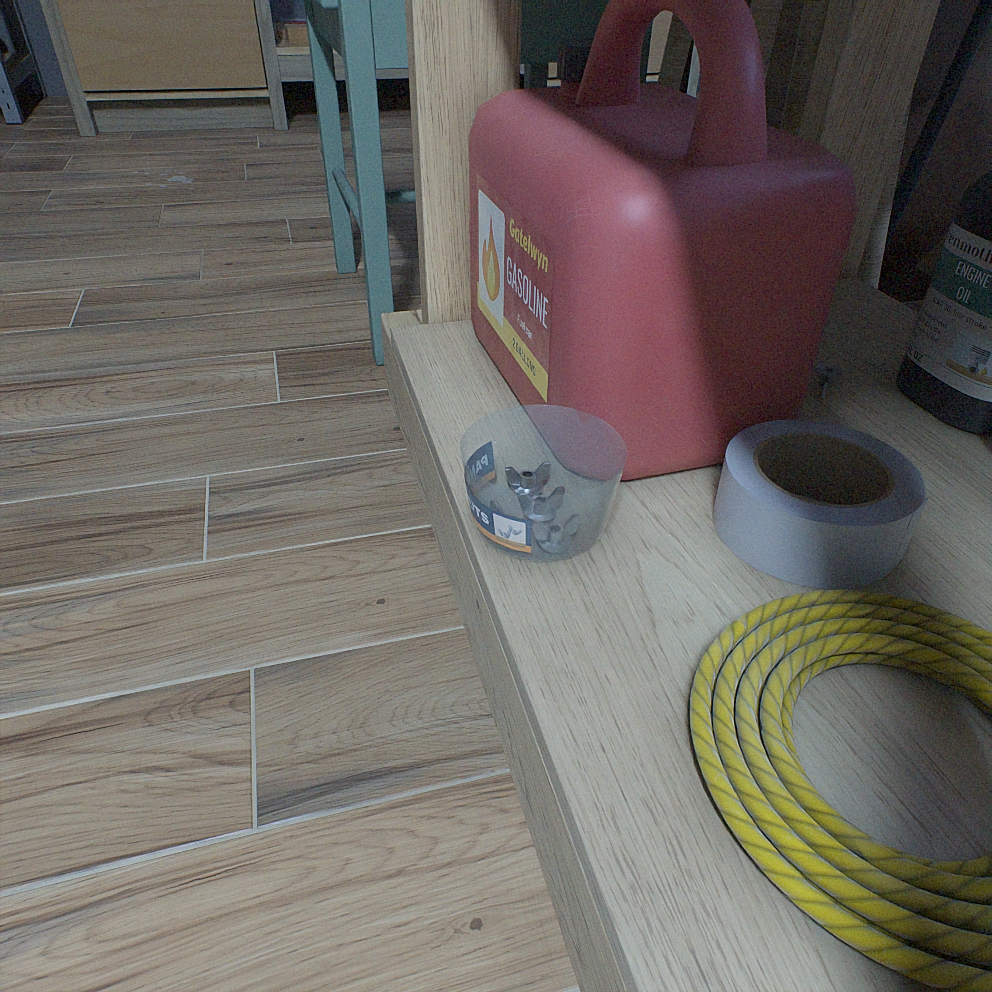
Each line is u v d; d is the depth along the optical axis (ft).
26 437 3.174
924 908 1.004
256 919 1.681
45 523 2.738
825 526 1.466
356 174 3.225
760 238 1.537
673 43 3.507
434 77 2.134
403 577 2.529
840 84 2.445
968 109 3.765
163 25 6.759
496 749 2.015
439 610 2.411
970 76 3.673
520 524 1.529
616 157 1.559
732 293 1.591
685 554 1.629
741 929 1.036
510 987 1.580
